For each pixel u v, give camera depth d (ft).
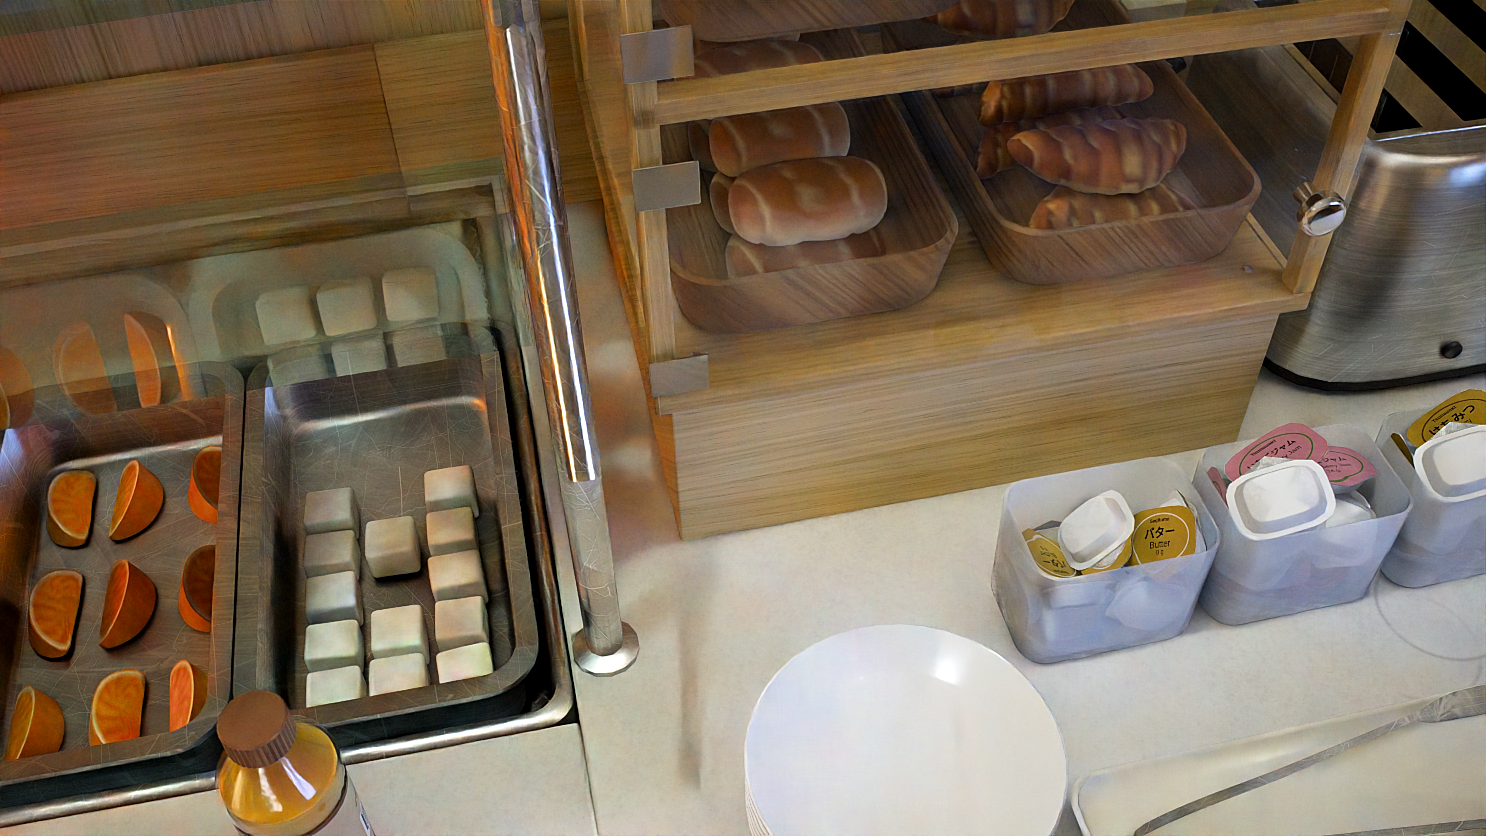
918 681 2.457
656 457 3.059
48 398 3.152
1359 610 2.734
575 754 2.544
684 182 2.176
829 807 2.297
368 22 3.295
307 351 3.242
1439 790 2.436
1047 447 2.925
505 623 2.945
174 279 3.520
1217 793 2.388
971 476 2.939
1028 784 2.296
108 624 2.902
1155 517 2.598
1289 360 3.122
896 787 2.321
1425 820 2.396
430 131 3.458
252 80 3.257
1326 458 2.692
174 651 2.906
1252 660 2.658
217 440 3.328
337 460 3.283
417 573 3.042
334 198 3.534
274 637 2.801
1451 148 2.760
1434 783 2.446
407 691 2.583
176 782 2.509
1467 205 2.789
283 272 3.530
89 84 3.203
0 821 2.461
